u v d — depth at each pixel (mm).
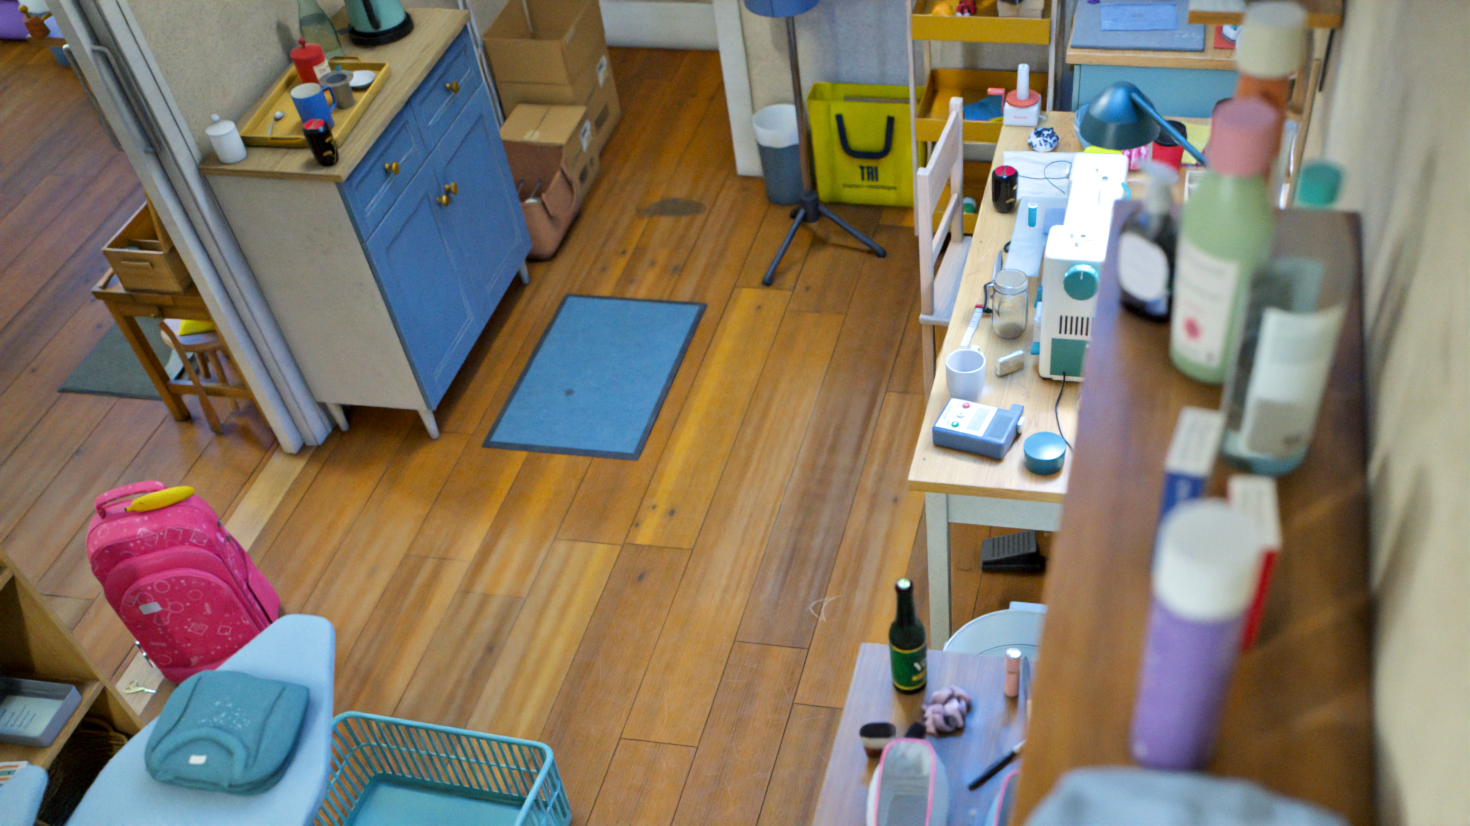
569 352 4254
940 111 4236
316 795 2122
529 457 3972
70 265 4707
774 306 4358
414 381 3849
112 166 5097
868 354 4184
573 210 4584
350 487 3932
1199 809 892
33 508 3947
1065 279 2623
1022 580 3575
